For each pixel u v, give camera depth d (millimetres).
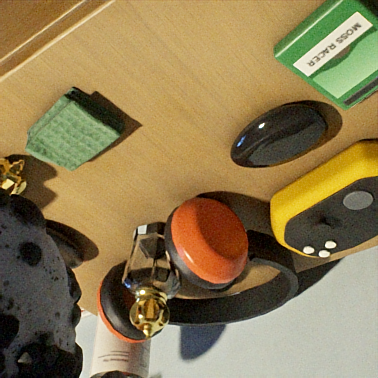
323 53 409
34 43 447
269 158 483
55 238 588
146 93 460
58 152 490
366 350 591
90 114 455
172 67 440
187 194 556
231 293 699
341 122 479
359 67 417
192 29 413
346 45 403
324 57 411
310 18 396
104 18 408
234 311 680
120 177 539
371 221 519
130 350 634
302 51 408
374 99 459
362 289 633
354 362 592
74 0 439
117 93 461
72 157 495
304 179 515
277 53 412
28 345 108
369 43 401
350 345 605
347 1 377
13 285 107
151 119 482
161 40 421
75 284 123
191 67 439
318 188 498
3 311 105
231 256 513
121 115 479
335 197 494
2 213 110
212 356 708
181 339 755
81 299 720
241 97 461
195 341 738
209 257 503
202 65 437
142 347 646
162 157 517
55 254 117
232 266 514
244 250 527
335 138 493
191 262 505
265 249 563
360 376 580
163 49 427
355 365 589
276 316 683
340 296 645
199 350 726
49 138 479
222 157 515
